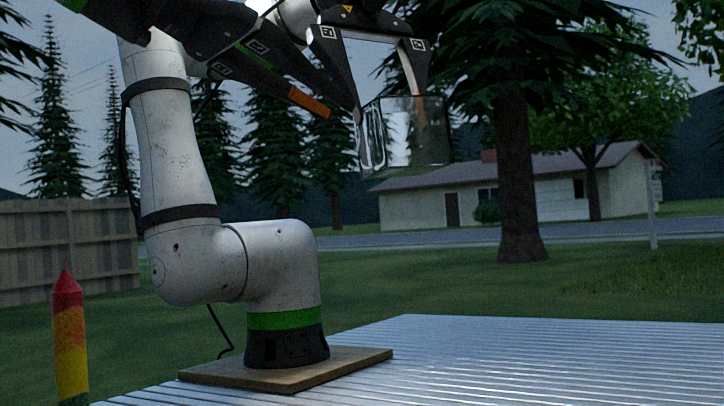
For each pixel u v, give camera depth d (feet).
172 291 3.545
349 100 2.302
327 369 3.776
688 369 3.417
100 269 43.081
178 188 3.616
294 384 3.527
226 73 2.319
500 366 3.786
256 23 2.003
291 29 3.809
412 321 5.590
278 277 3.884
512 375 3.563
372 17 2.762
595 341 4.253
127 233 44.707
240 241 3.768
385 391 3.438
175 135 3.717
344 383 3.668
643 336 4.295
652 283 27.895
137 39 1.937
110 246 43.739
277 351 3.902
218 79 4.368
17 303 39.052
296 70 2.141
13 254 39.078
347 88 2.528
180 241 3.551
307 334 3.970
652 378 3.306
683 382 3.189
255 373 3.815
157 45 3.786
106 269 43.392
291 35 3.821
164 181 3.622
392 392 3.408
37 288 39.981
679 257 35.493
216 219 3.719
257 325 3.963
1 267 38.525
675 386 3.140
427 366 3.935
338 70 2.547
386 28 2.764
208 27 2.047
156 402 3.570
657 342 4.082
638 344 4.095
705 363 3.505
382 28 2.756
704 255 37.378
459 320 5.457
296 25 3.780
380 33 2.769
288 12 3.757
